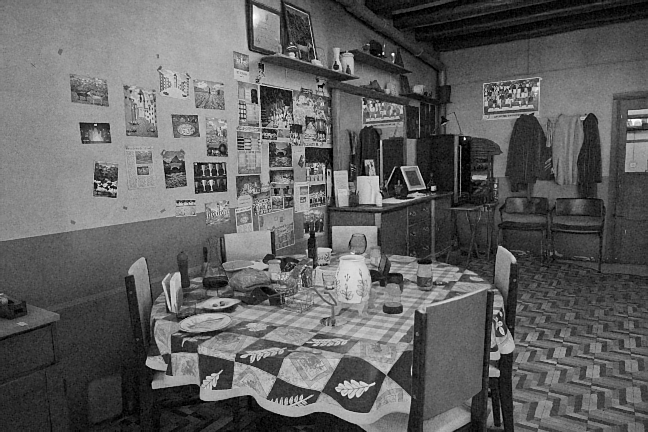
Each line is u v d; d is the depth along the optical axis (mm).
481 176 5743
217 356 1385
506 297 1834
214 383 1376
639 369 2732
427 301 1801
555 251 5687
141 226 2391
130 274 1777
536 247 5806
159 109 2453
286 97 3381
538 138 5516
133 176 2337
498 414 2182
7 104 1842
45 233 1988
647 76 4965
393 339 1432
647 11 4684
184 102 2592
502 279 1928
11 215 1872
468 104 6060
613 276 4800
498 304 1742
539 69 5541
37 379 1596
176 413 2396
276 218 3345
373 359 1313
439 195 4811
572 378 2646
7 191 1856
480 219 6156
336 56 3796
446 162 5345
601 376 2660
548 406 2359
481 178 5734
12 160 1866
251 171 3092
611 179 5251
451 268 2328
